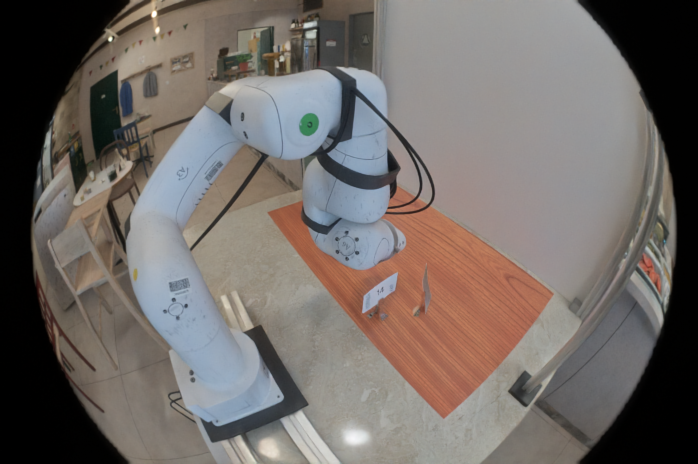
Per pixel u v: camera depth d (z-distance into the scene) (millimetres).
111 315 1286
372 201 341
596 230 451
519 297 585
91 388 735
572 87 381
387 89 880
